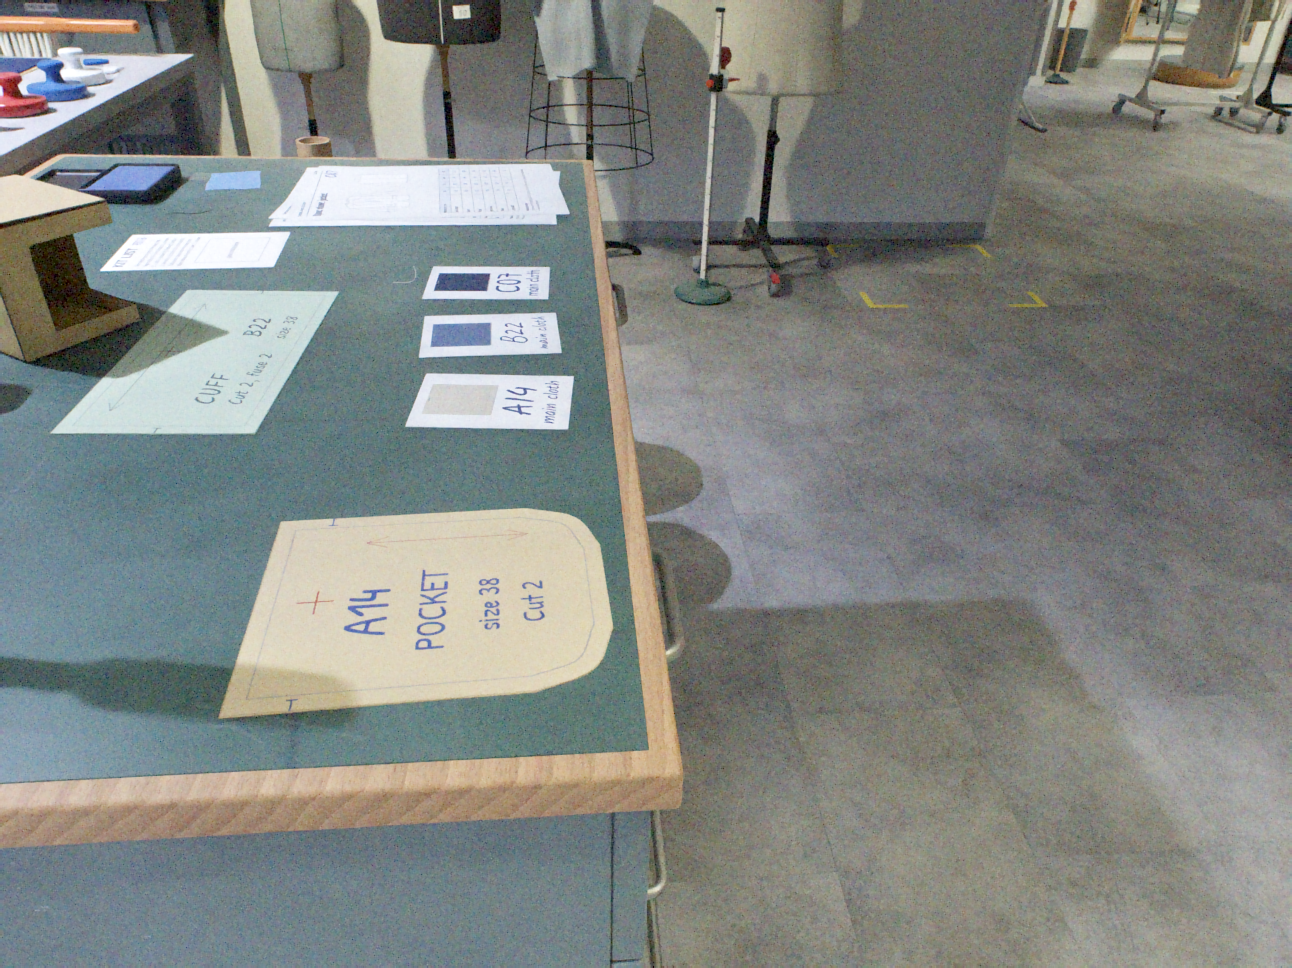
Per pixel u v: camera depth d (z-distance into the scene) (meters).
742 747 1.569
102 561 0.506
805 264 3.552
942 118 3.602
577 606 0.486
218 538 0.526
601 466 0.604
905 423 2.532
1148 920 1.330
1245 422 2.605
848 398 2.643
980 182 3.754
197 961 0.453
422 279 0.866
